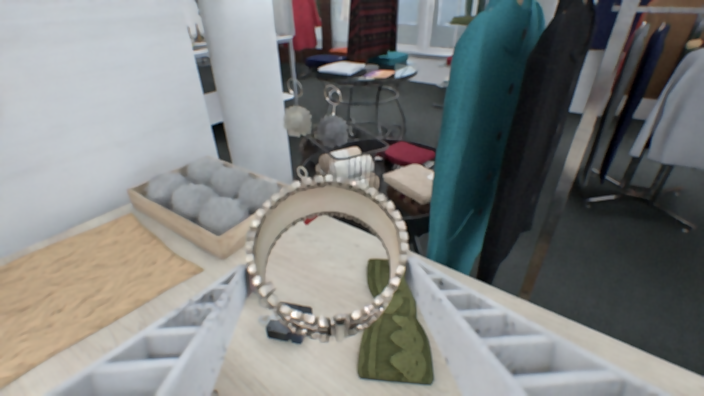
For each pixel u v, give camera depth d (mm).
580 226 2222
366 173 1314
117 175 843
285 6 3603
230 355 490
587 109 637
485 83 591
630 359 477
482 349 82
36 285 597
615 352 486
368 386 450
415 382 450
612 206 2411
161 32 824
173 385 72
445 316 104
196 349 85
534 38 781
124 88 798
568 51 534
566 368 83
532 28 731
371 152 1179
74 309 559
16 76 649
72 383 73
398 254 148
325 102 4582
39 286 597
